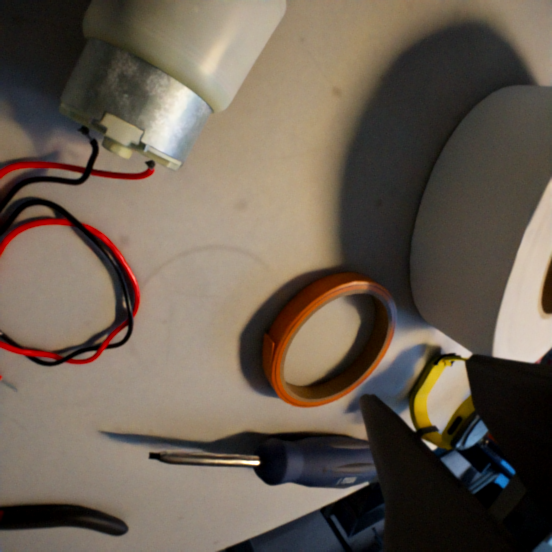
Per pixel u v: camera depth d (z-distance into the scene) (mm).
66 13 73
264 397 166
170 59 58
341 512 1558
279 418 178
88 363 116
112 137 62
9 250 89
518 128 125
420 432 220
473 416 184
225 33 61
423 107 137
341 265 152
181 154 75
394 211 154
